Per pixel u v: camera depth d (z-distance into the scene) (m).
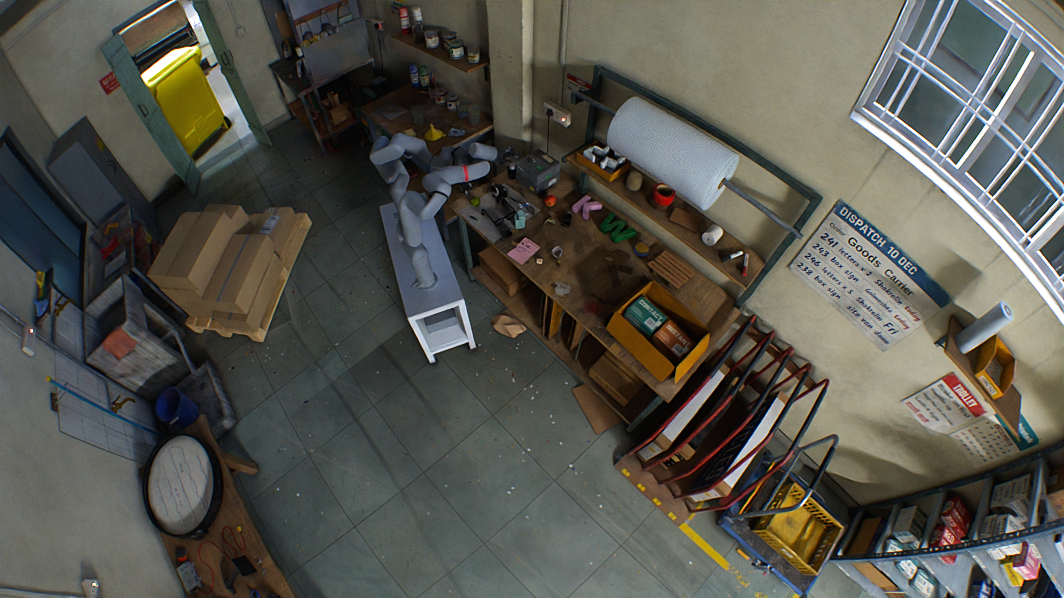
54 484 0.942
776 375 1.679
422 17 2.579
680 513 2.071
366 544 2.008
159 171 3.420
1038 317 0.678
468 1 2.129
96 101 2.377
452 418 2.456
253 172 3.815
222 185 3.731
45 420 1.092
